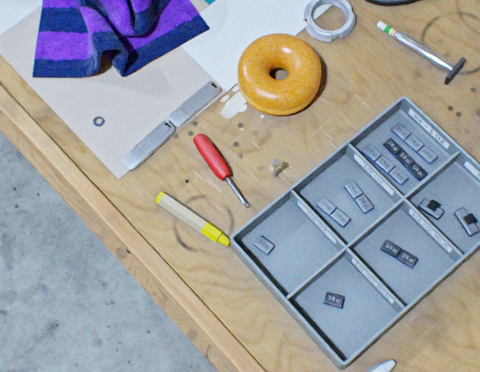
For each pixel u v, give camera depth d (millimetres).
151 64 967
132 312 1757
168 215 896
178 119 930
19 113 946
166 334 1738
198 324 853
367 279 858
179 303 862
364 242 879
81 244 1816
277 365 834
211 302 859
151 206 900
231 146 927
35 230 1830
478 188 900
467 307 854
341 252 849
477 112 938
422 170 902
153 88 954
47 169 1654
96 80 959
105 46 911
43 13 989
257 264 871
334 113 941
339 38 978
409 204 869
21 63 969
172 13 988
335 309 852
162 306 1544
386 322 846
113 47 915
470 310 853
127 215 897
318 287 861
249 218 894
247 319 852
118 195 906
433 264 869
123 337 1737
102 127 936
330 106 944
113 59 951
